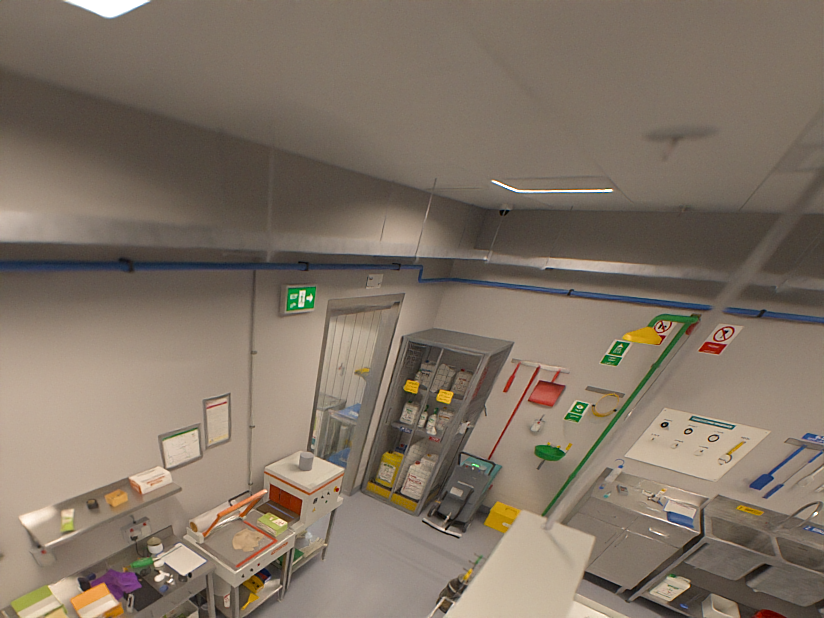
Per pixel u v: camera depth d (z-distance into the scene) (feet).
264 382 8.423
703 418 10.121
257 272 6.697
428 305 12.355
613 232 9.609
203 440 7.950
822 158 4.127
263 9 2.149
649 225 9.178
